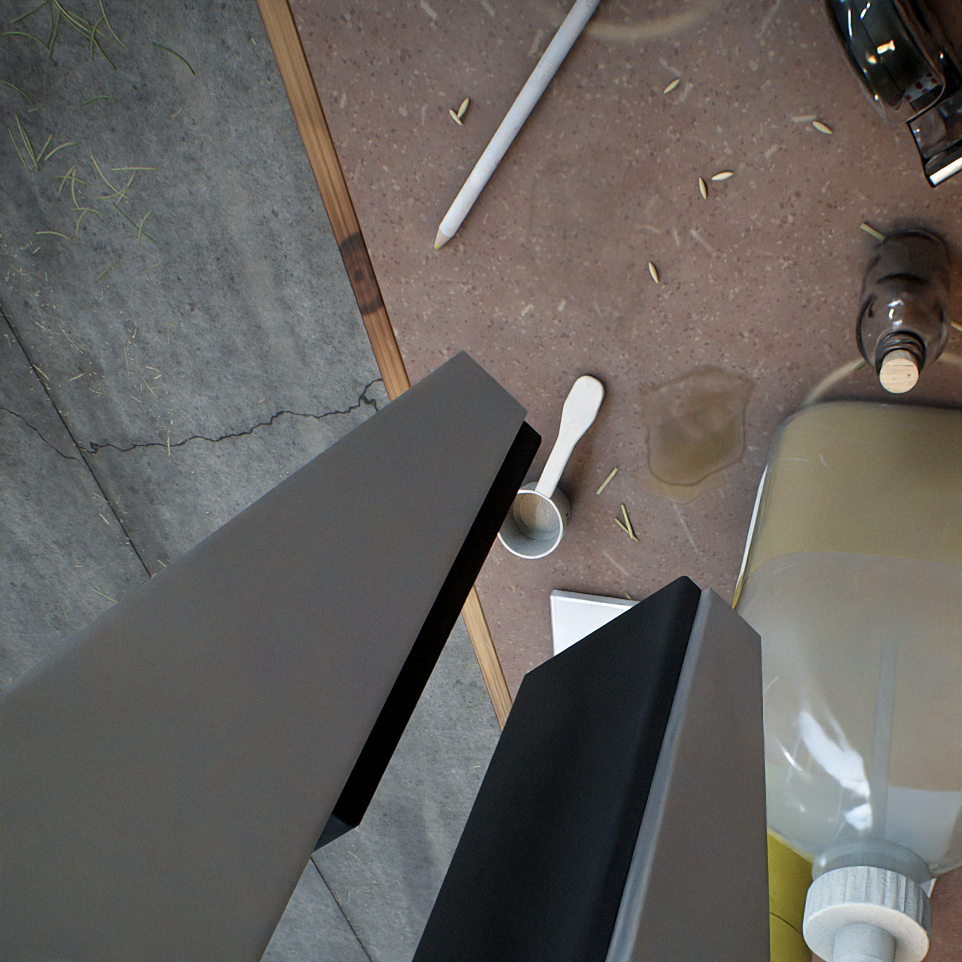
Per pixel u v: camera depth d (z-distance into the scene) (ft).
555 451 2.002
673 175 1.663
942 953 2.929
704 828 0.213
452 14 1.572
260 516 0.168
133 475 6.531
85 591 7.419
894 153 1.564
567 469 2.103
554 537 2.157
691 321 1.827
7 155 5.200
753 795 0.229
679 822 0.208
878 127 1.545
